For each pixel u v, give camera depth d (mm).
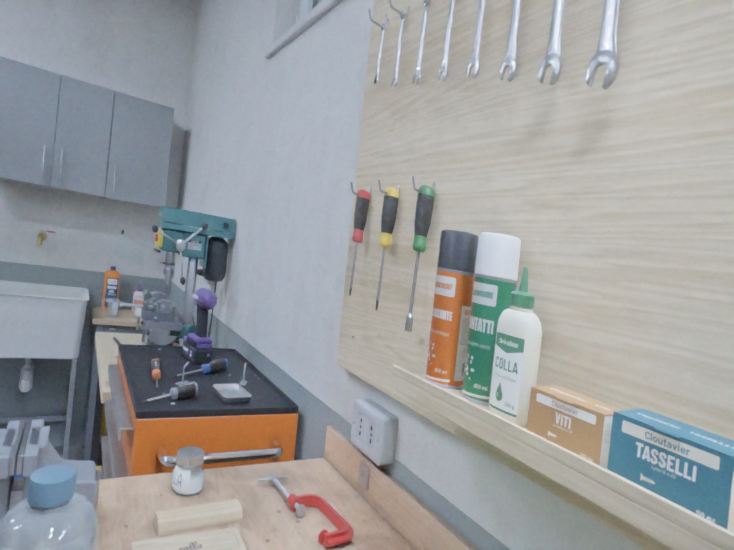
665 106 560
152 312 2015
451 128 893
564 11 694
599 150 629
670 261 542
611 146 615
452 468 864
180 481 943
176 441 1199
